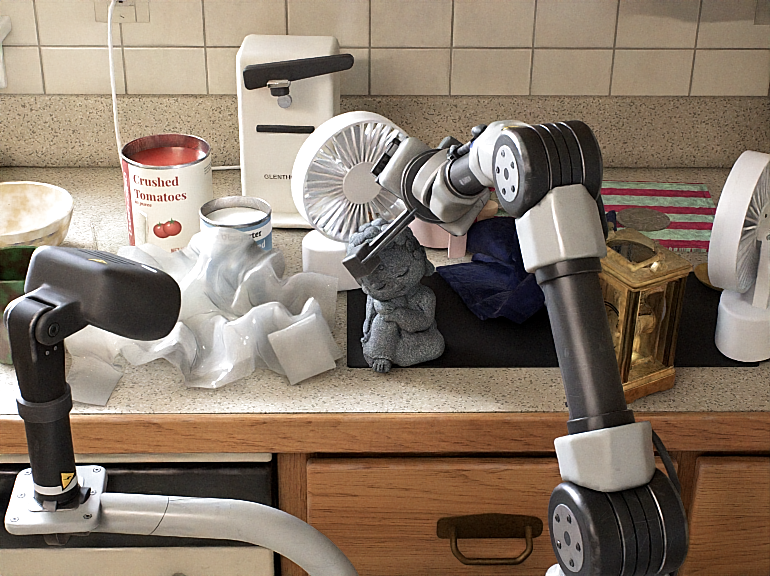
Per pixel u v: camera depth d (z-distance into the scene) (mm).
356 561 1310
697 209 1626
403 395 1240
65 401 798
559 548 895
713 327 1361
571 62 1697
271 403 1224
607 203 1639
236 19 1658
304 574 1343
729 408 1227
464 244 1484
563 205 885
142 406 1217
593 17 1670
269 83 1441
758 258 1316
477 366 1286
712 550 1315
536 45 1685
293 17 1659
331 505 1275
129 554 1300
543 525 1294
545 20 1670
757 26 1681
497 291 1410
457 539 1300
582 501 859
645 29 1679
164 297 810
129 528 833
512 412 1218
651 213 1610
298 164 1340
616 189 1680
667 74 1709
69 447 818
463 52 1687
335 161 1369
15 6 1643
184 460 1250
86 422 1197
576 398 882
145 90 1700
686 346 1325
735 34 1685
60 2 1642
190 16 1655
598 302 890
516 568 1319
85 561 1303
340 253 1398
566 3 1660
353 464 1258
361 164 1352
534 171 880
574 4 1661
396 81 1703
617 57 1696
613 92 1719
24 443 1206
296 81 1503
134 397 1231
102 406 1216
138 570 1310
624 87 1716
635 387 1225
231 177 1710
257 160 1552
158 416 1202
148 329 806
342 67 1466
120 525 832
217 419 1200
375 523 1287
